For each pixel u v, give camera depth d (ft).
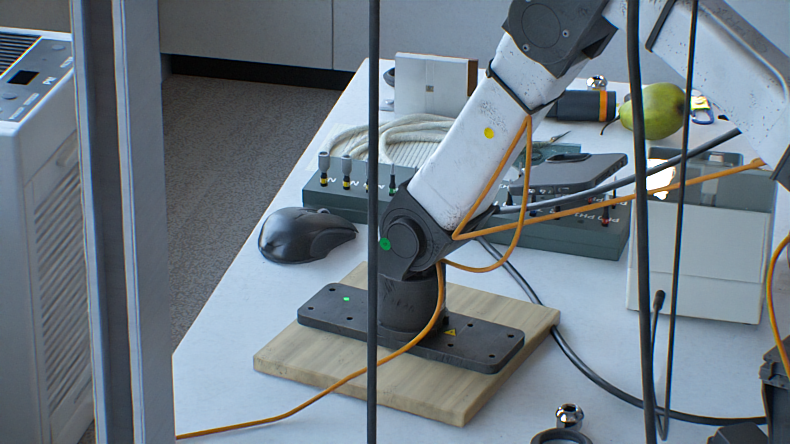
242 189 13.423
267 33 14.583
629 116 7.541
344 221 6.840
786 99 5.072
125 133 4.973
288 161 13.809
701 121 7.722
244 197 13.320
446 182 5.809
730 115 5.187
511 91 5.553
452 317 6.232
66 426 10.471
